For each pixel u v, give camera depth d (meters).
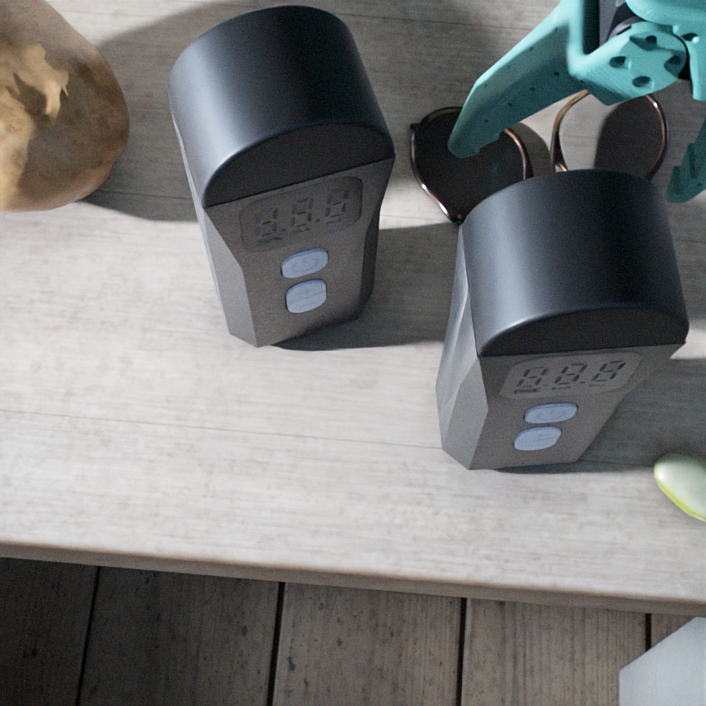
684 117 0.460
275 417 0.412
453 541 0.398
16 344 0.420
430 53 0.468
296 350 0.421
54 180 0.401
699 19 0.297
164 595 1.134
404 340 0.424
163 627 1.123
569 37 0.329
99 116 0.404
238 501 0.401
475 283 0.303
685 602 0.396
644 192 0.297
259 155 0.301
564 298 0.281
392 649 1.121
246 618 1.129
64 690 1.101
